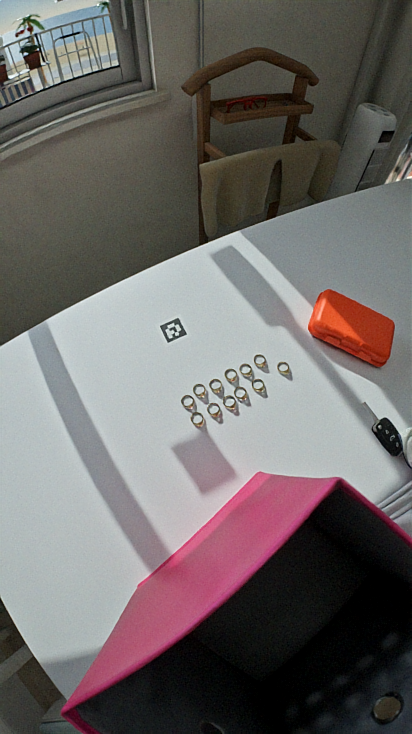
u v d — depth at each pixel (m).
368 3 0.450
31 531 0.367
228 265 0.566
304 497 0.171
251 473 0.414
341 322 0.464
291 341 0.500
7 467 0.408
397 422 0.439
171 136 0.773
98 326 0.512
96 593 0.334
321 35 0.572
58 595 0.326
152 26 0.435
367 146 0.742
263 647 0.289
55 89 0.515
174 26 0.454
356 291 0.545
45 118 0.552
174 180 0.939
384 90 0.727
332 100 0.855
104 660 0.138
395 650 0.171
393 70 0.633
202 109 0.588
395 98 0.755
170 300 0.533
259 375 0.476
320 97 0.827
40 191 0.708
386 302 0.536
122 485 0.406
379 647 0.192
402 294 0.546
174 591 0.205
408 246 0.607
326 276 0.558
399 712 0.093
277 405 0.456
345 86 0.802
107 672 0.117
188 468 0.418
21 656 0.490
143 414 0.450
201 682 0.205
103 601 0.329
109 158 0.741
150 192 0.935
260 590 0.332
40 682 0.659
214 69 0.495
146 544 0.370
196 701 0.167
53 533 0.369
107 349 0.494
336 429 0.438
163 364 0.484
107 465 0.417
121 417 0.448
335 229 0.616
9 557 0.345
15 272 0.896
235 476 0.413
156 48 0.497
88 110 0.577
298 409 0.453
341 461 0.417
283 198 0.838
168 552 0.366
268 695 0.222
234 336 0.504
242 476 0.412
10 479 0.400
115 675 0.107
